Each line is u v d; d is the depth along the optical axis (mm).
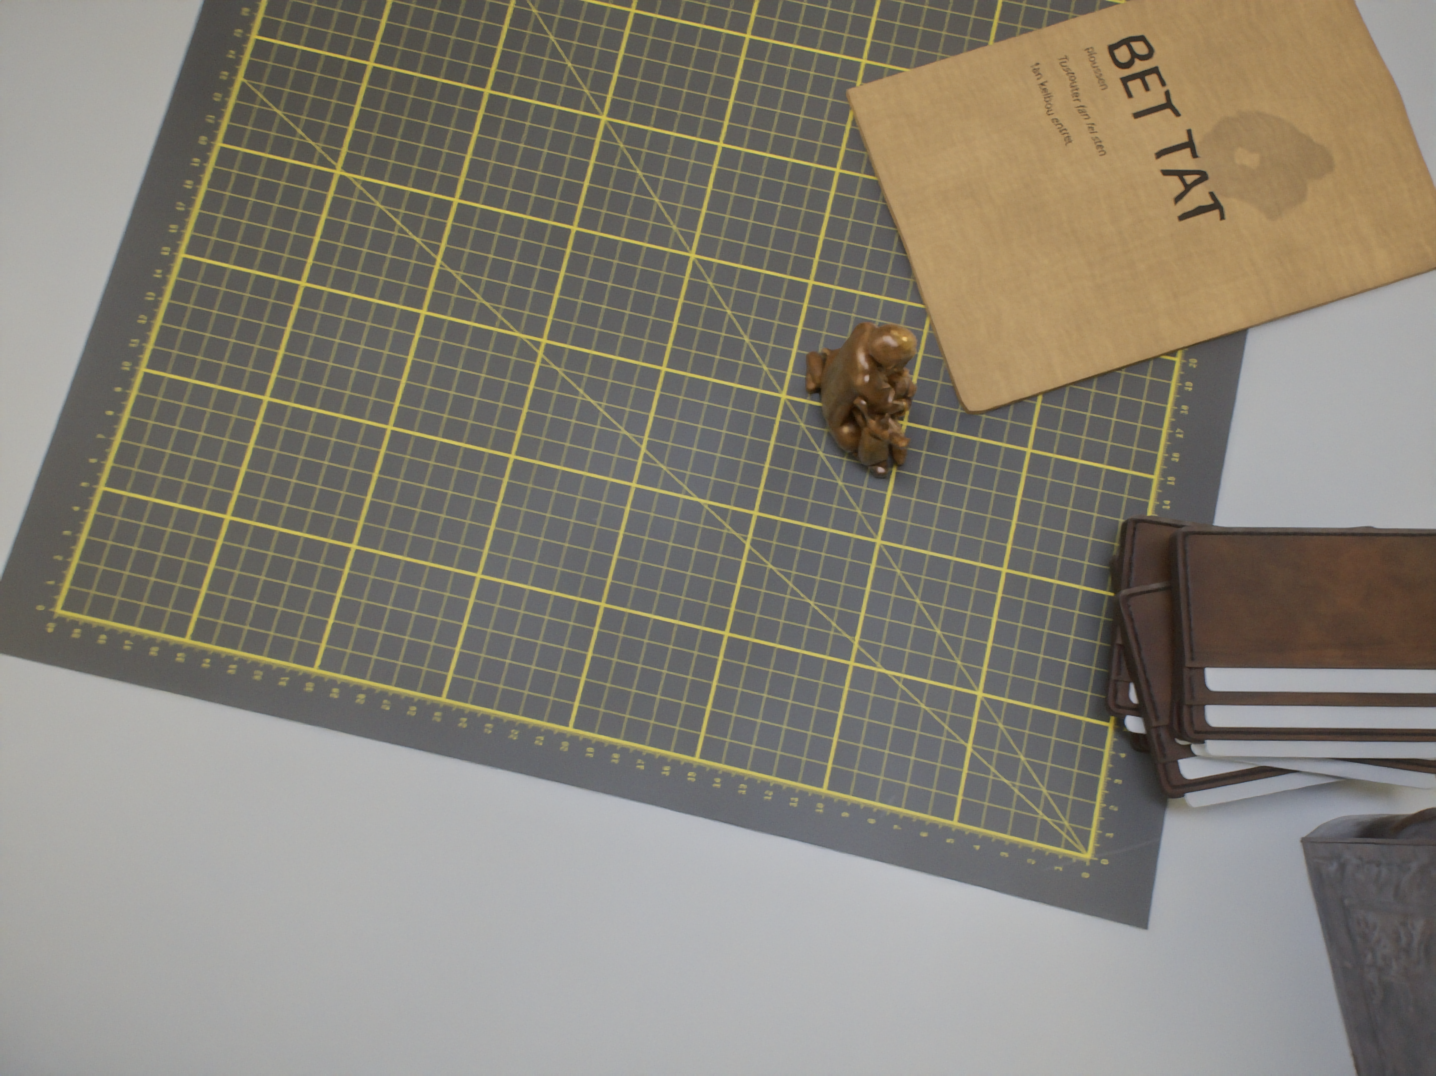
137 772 460
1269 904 450
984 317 486
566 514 475
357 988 445
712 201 500
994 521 474
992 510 475
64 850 454
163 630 467
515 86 510
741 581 470
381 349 488
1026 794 454
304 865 453
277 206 499
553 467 479
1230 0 511
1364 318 493
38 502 476
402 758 460
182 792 458
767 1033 441
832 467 479
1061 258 489
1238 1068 439
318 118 507
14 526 477
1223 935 448
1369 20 517
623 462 479
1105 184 493
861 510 475
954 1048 441
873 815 453
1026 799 454
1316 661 426
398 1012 443
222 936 448
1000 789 455
